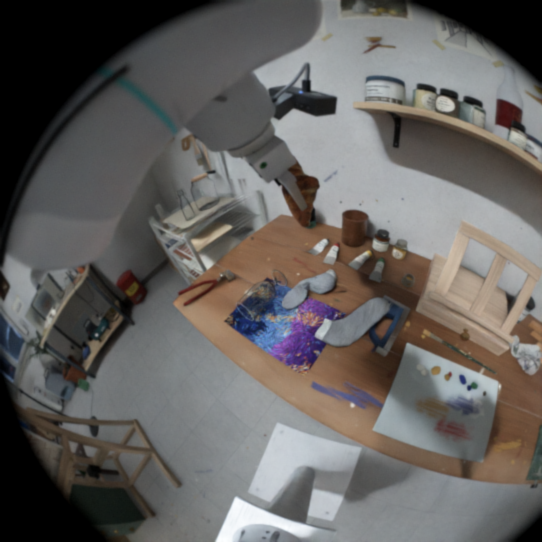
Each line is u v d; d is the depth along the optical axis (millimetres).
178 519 422
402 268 623
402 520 480
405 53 139
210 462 796
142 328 1475
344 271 627
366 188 604
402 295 548
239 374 1201
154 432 864
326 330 476
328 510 604
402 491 630
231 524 170
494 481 150
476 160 301
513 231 350
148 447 734
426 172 436
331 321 487
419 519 450
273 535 155
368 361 430
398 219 624
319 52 229
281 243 755
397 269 621
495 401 294
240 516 189
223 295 594
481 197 369
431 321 482
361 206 674
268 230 832
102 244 59
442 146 340
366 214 646
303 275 626
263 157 173
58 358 742
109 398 955
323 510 606
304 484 514
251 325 515
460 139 287
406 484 656
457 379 361
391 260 652
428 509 486
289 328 502
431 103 218
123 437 722
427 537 313
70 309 939
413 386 372
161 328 1468
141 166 52
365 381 400
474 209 413
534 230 282
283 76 349
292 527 179
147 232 1690
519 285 431
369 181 577
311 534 166
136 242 1604
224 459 822
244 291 599
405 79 224
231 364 1249
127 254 1547
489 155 259
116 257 1418
